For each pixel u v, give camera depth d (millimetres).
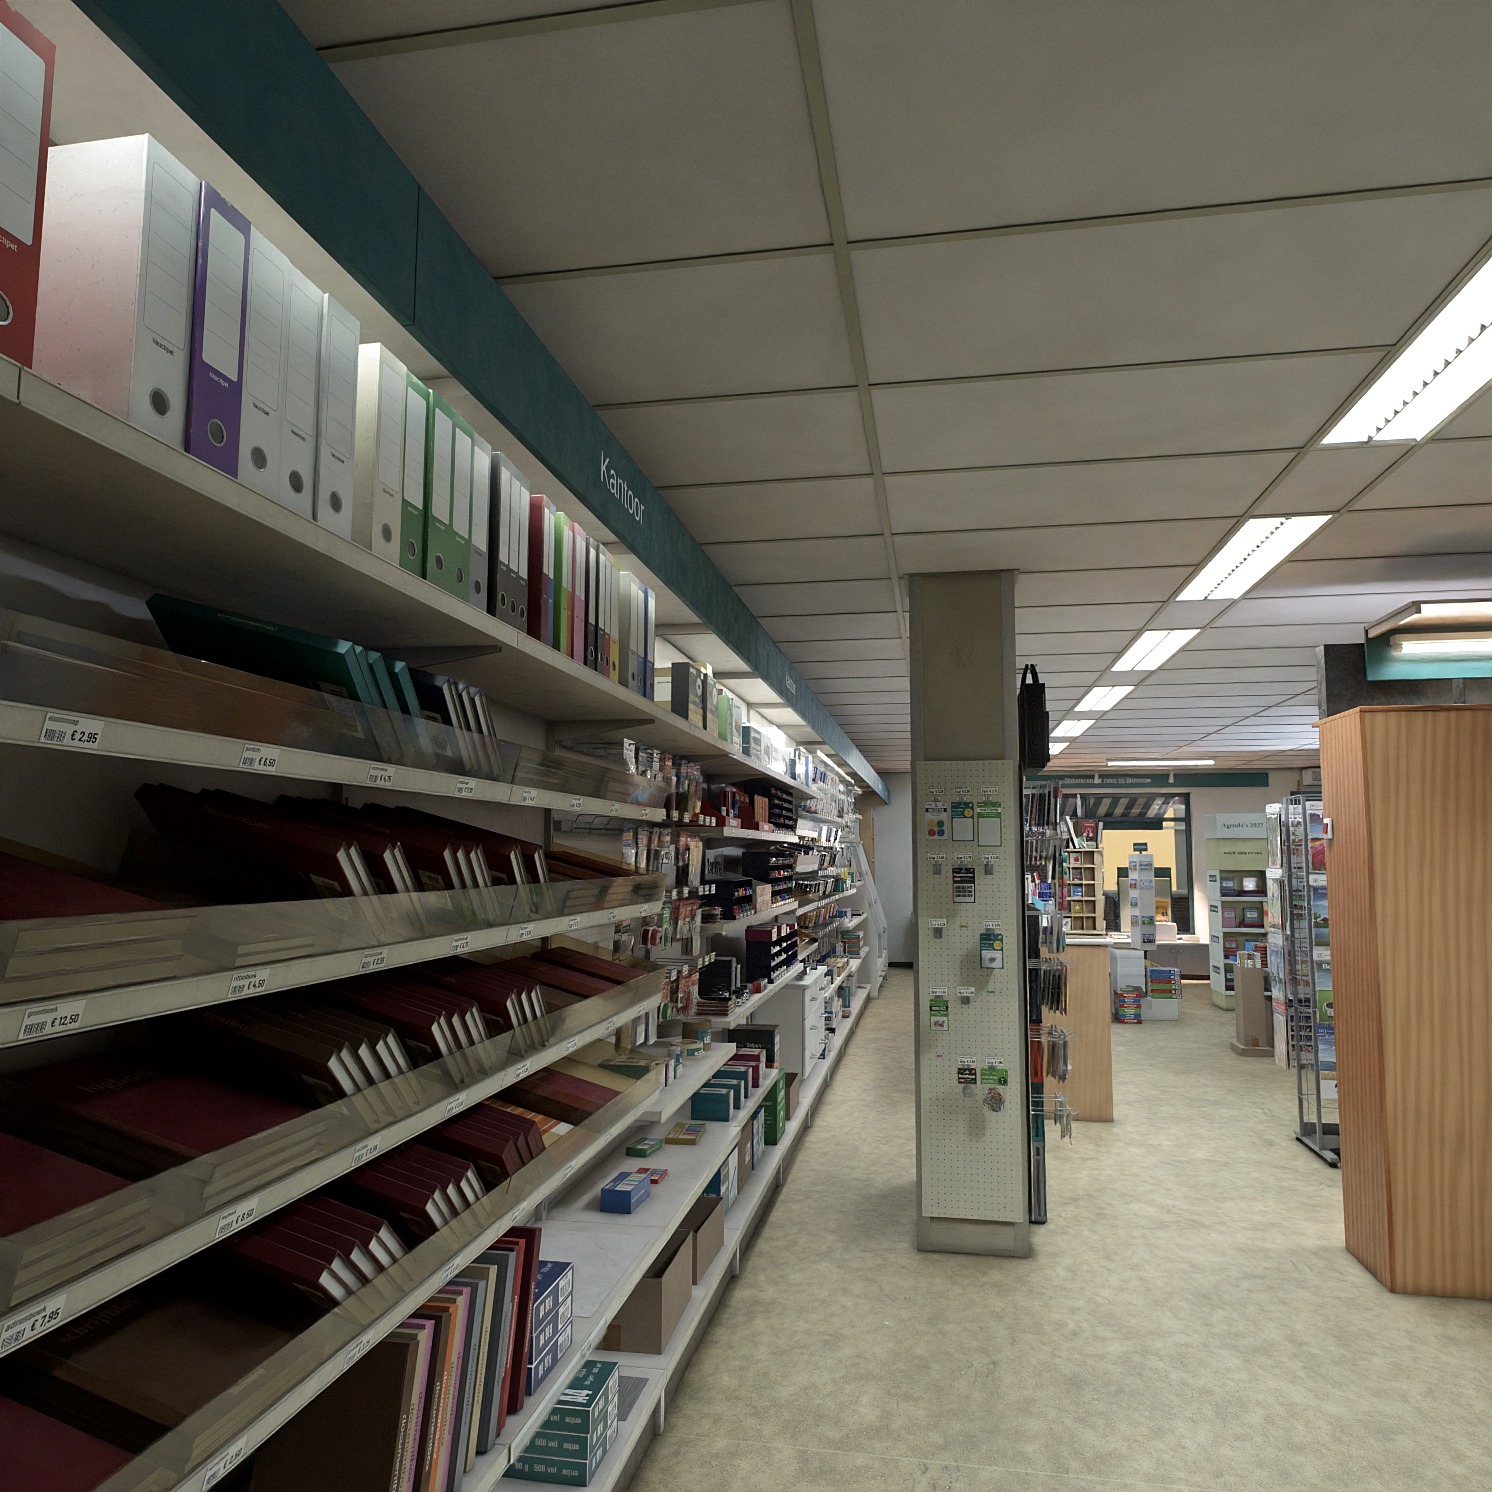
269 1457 1464
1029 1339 3259
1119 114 1609
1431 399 2625
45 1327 888
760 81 1542
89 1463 986
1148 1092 6667
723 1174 3878
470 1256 1683
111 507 1141
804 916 6975
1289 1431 2742
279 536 1244
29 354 901
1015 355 2385
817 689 7207
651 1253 2620
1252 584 4371
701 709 3554
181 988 1047
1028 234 1920
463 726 1673
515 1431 1789
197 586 1478
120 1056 1297
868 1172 4970
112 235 1042
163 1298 1267
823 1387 2962
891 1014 9901
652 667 2850
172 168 1079
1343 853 3982
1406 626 4095
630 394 2593
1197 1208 4475
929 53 1488
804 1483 2510
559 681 2282
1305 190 1791
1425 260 2001
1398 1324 3371
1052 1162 5140
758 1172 4440
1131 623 5133
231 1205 1113
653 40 1465
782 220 1880
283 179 1104
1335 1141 5185
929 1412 2831
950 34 1453
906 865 14202
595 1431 2278
